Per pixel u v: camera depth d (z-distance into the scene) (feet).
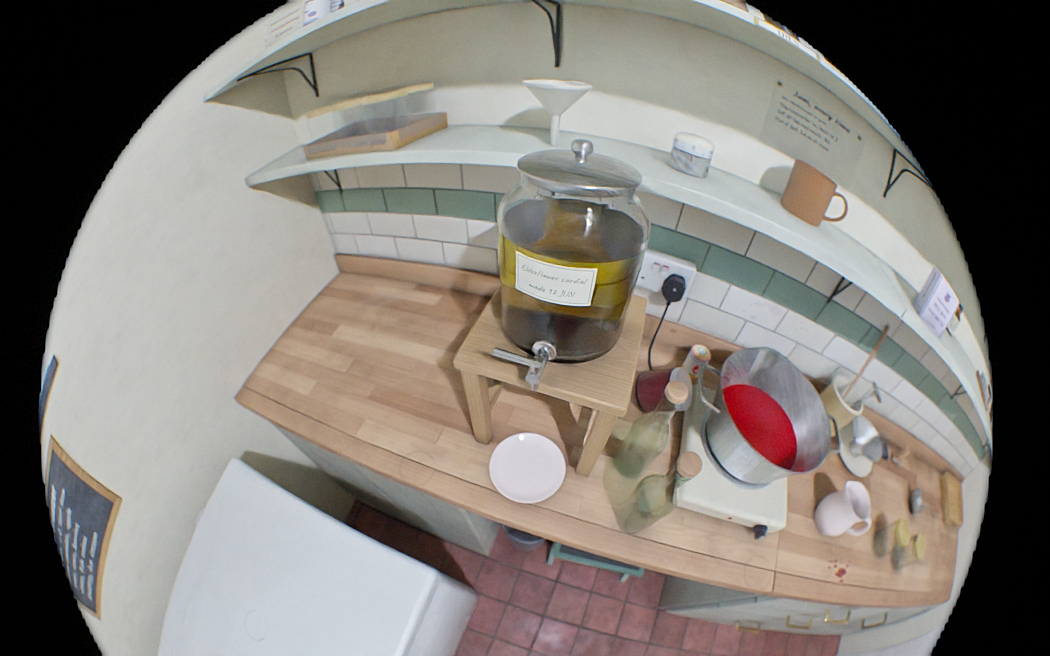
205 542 1.870
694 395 2.198
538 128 1.613
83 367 0.872
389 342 2.705
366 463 2.163
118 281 1.012
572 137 1.504
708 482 1.871
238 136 1.400
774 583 1.697
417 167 2.081
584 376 1.488
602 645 3.967
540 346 1.392
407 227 2.606
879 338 1.589
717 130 1.250
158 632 1.529
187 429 2.011
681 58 0.954
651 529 1.940
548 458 2.162
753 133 1.152
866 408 2.125
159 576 1.701
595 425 1.609
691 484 1.869
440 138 1.516
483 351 1.560
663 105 1.262
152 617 1.504
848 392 1.935
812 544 1.795
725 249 1.852
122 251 0.943
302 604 1.741
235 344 2.325
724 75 0.930
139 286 1.224
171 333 1.652
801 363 2.237
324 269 3.068
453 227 2.489
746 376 1.979
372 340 2.722
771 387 1.946
